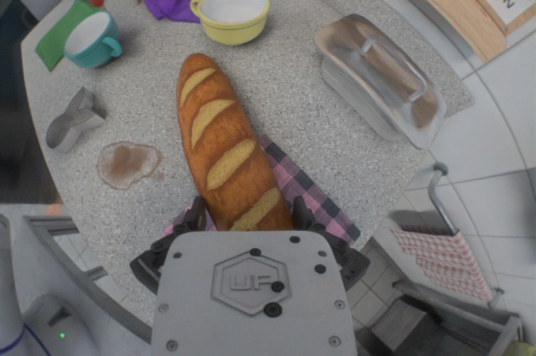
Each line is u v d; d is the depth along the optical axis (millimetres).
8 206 876
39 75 223
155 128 234
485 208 316
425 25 210
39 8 215
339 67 199
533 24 68
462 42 180
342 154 252
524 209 213
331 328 75
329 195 242
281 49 268
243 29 209
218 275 99
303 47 272
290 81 260
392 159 259
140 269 117
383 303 1099
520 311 277
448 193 405
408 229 564
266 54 264
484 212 324
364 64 207
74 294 252
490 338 521
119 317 275
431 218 525
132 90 238
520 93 141
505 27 103
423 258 564
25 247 245
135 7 261
